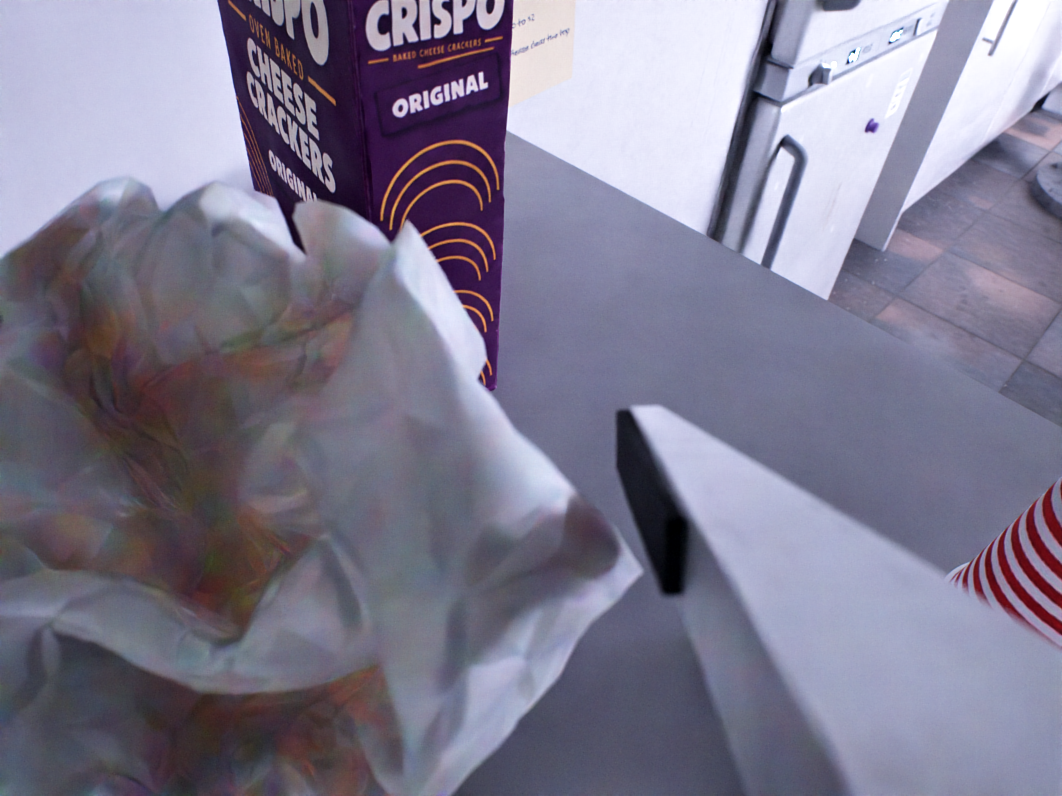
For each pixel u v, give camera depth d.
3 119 0.455
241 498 0.111
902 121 2.063
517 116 0.791
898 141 2.094
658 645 0.311
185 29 0.505
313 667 0.091
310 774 0.102
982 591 0.305
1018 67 2.349
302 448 0.085
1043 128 3.052
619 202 0.557
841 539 0.064
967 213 2.491
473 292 0.351
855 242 2.299
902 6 1.257
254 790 0.098
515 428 0.389
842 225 1.653
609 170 0.970
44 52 0.452
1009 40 2.094
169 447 0.130
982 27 1.834
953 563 0.351
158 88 0.513
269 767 0.101
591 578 0.084
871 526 0.363
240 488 0.112
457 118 0.288
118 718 0.096
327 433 0.085
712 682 0.065
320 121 0.298
